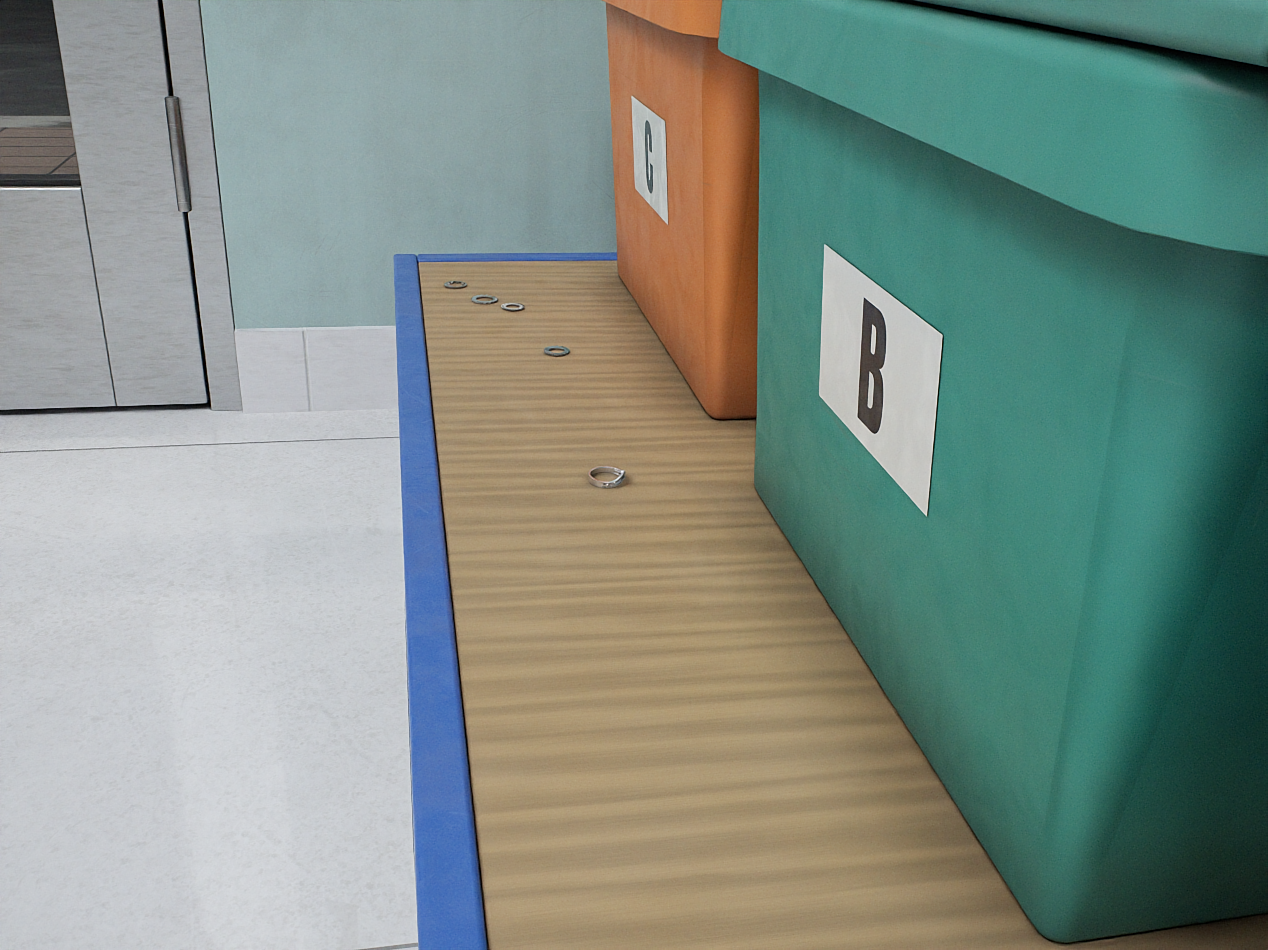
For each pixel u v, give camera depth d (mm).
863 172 409
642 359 789
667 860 371
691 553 552
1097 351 278
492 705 439
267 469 1029
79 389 1103
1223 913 352
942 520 379
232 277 1086
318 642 793
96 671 751
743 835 383
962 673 378
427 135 1064
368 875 605
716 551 554
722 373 682
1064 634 310
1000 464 334
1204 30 208
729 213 638
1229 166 217
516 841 375
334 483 1011
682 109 666
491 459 635
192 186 1043
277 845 621
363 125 1049
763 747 424
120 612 814
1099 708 308
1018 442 322
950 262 350
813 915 353
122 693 732
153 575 861
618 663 468
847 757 421
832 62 381
